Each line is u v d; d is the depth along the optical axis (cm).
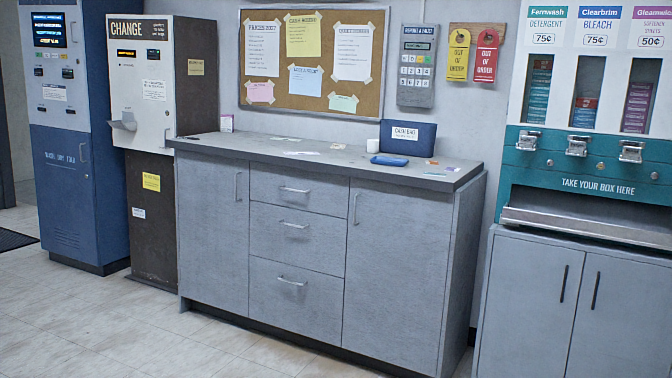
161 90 266.8
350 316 225.0
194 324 264.0
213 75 288.0
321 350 244.7
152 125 274.6
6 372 219.0
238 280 250.7
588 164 185.7
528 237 193.5
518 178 197.8
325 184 217.7
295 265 233.2
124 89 278.8
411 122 239.5
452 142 240.3
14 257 334.9
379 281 214.9
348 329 226.8
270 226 235.3
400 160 220.6
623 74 175.4
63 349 237.3
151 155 286.3
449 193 193.8
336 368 232.7
